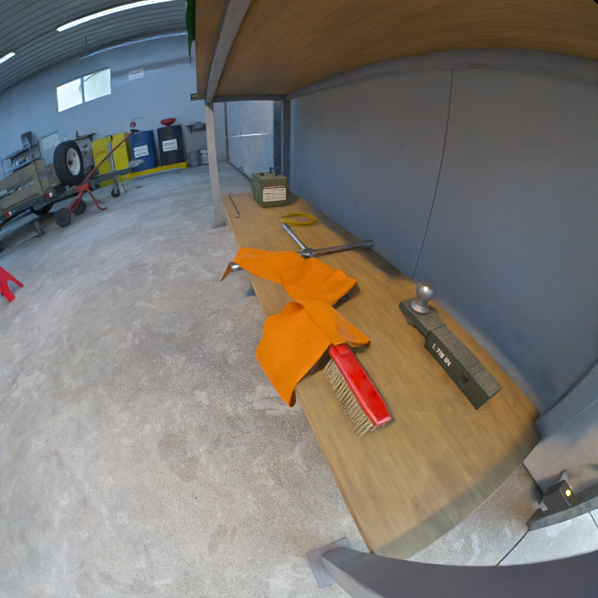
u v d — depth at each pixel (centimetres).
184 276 109.4
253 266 74.4
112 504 35.5
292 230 100.0
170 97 383.6
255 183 128.0
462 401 39.2
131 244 142.5
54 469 37.2
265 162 201.4
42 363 63.9
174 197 237.8
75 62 224.6
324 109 99.8
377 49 38.4
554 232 30.6
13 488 27.1
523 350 42.6
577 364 28.3
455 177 51.5
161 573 25.7
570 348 30.2
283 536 35.9
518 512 30.1
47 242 169.4
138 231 160.9
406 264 80.6
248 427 56.2
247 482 45.3
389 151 71.7
